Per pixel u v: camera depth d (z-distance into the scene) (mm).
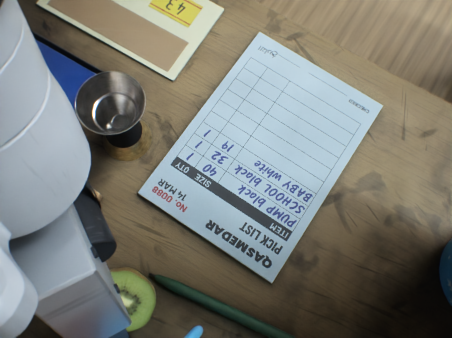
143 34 492
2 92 156
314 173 453
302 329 418
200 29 497
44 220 206
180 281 425
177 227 439
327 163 457
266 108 471
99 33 490
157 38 491
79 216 261
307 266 434
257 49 489
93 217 263
